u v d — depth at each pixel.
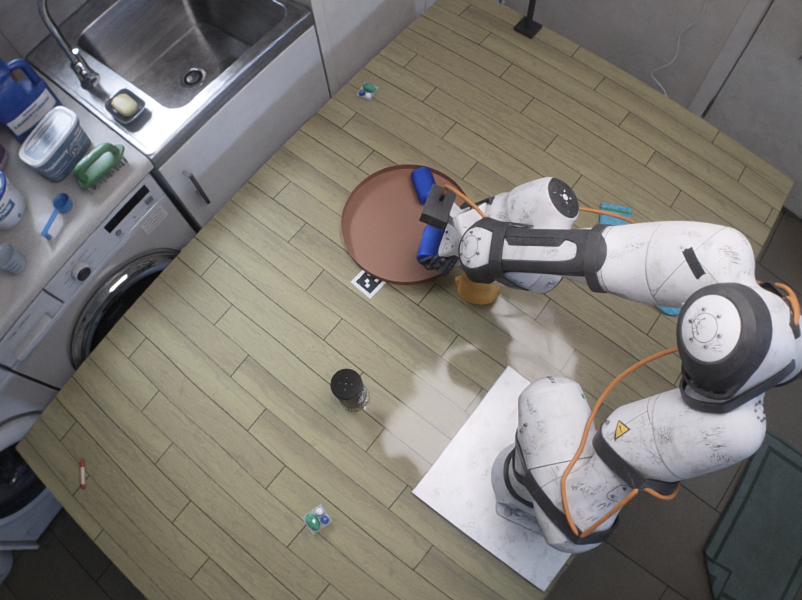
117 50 1.562
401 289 1.292
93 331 1.426
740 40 1.711
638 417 0.675
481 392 1.211
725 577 1.706
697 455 0.608
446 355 1.240
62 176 1.242
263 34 1.591
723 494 1.815
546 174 1.379
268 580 1.096
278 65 1.439
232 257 1.332
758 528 1.762
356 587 1.088
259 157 1.626
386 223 1.346
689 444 0.611
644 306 1.261
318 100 1.692
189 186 1.445
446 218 1.021
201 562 1.109
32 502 1.593
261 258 1.329
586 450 0.780
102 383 1.240
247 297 1.298
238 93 1.383
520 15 1.559
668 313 1.245
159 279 1.320
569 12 2.140
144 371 1.247
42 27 1.395
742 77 1.839
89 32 1.443
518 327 1.255
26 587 1.762
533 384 0.838
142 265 1.473
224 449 1.186
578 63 1.494
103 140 1.285
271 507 1.145
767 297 0.564
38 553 1.805
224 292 1.304
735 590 1.698
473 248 0.863
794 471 1.818
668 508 1.811
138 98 1.304
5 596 1.749
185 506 1.148
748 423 0.579
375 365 1.237
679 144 1.401
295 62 1.488
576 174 1.377
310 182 1.391
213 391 1.228
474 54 1.511
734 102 1.950
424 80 1.485
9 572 1.779
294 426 1.199
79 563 1.797
